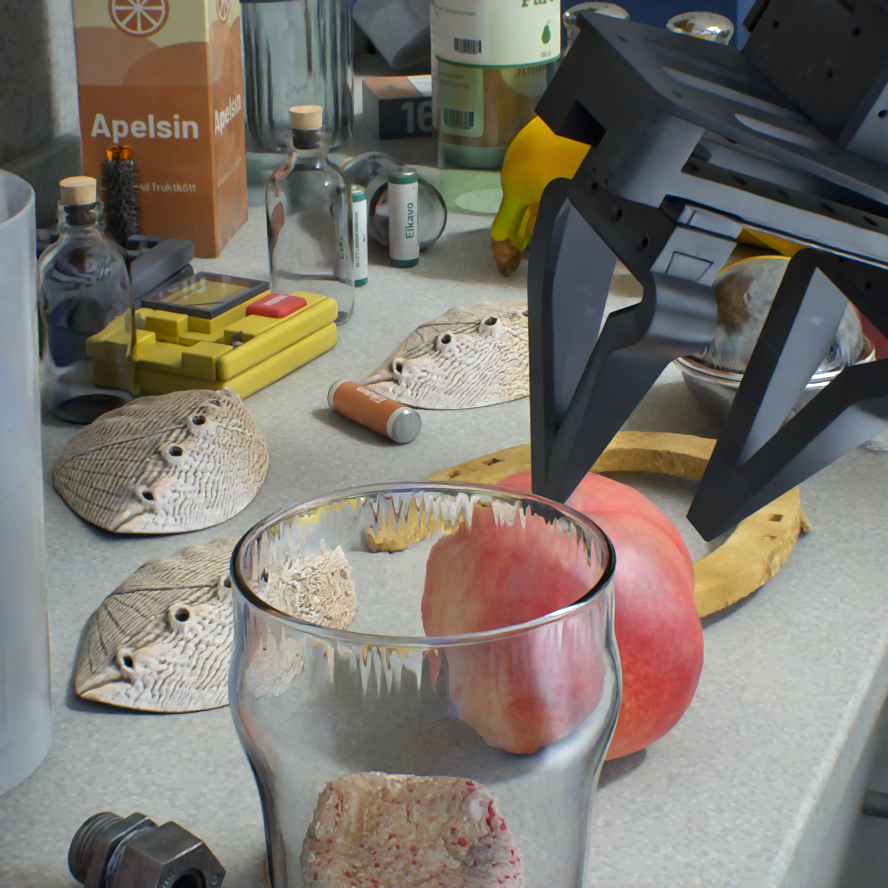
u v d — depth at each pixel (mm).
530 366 569
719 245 526
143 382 1010
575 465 562
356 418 969
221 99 1183
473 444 954
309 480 922
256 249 1209
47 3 1254
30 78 1248
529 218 1173
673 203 518
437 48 1244
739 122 508
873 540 859
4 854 668
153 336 1017
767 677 761
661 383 1015
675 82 509
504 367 999
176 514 876
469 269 1170
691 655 687
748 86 540
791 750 716
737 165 550
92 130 1178
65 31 1276
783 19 554
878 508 886
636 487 909
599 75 511
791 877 667
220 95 1181
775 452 597
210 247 1192
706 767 707
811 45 546
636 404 552
